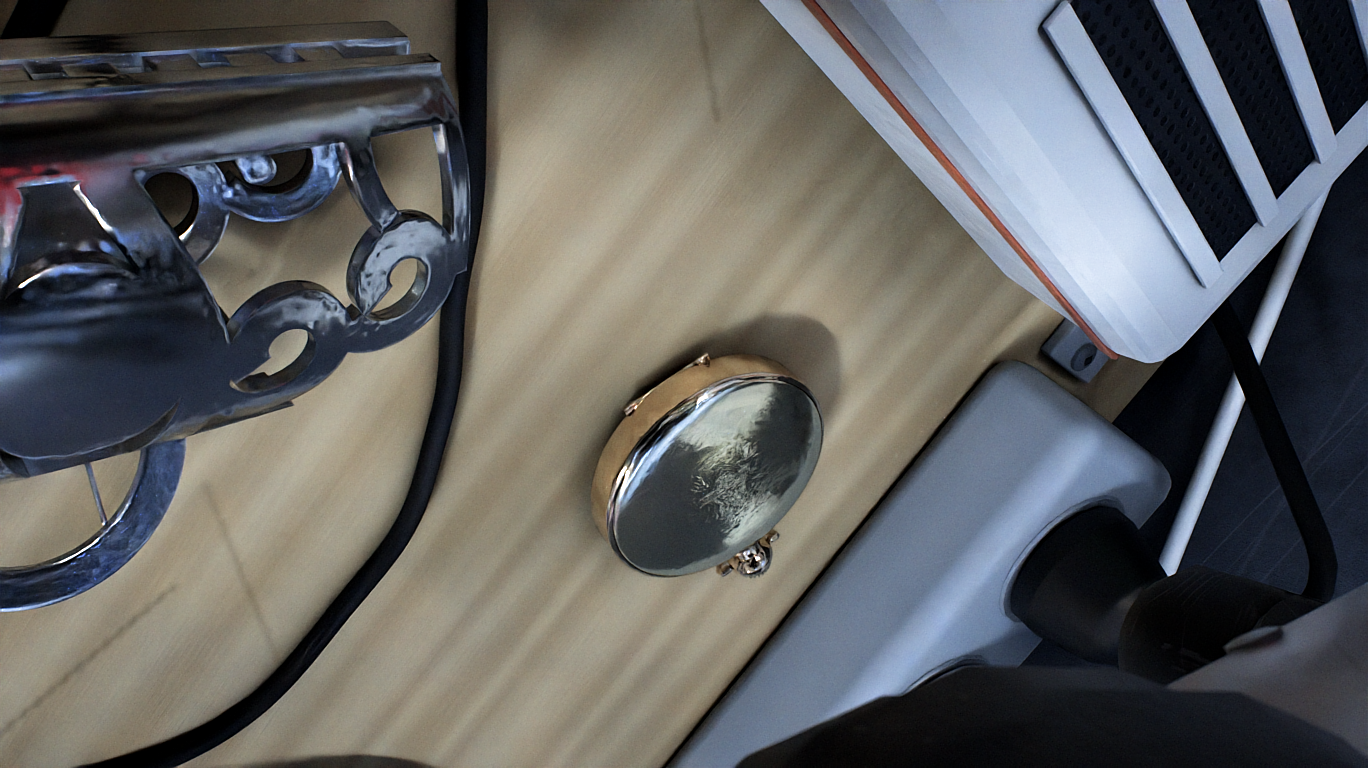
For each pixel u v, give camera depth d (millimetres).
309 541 201
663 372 223
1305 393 299
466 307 191
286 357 179
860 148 216
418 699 239
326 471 195
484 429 208
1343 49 186
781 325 232
